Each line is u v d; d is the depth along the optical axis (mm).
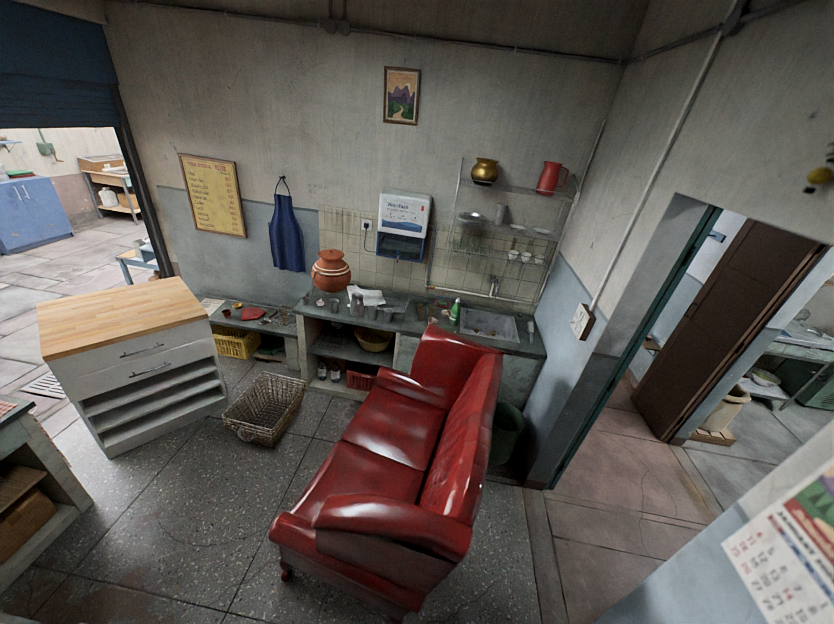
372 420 2106
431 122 2186
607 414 3094
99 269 4255
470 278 2710
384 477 1793
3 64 1752
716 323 2495
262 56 2134
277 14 2011
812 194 786
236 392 2795
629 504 2350
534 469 2248
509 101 2067
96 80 2195
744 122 1017
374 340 2894
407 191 2436
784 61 920
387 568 1249
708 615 857
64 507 1856
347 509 1107
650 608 1046
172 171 2619
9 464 1694
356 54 2057
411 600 1279
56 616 1536
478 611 1735
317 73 2138
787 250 2082
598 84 1962
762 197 913
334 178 2465
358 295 2461
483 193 2367
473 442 1322
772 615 711
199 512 1980
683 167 1259
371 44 2020
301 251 2786
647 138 1544
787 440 3081
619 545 2102
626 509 2315
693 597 907
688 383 2672
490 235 2506
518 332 2539
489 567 1913
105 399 2061
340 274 2449
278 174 2509
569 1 1798
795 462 724
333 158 2393
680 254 1414
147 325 1965
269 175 2523
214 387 2638
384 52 2031
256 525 1956
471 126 2165
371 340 2889
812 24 859
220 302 3129
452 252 2618
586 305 1834
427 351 2136
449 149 2253
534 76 1986
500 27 1894
